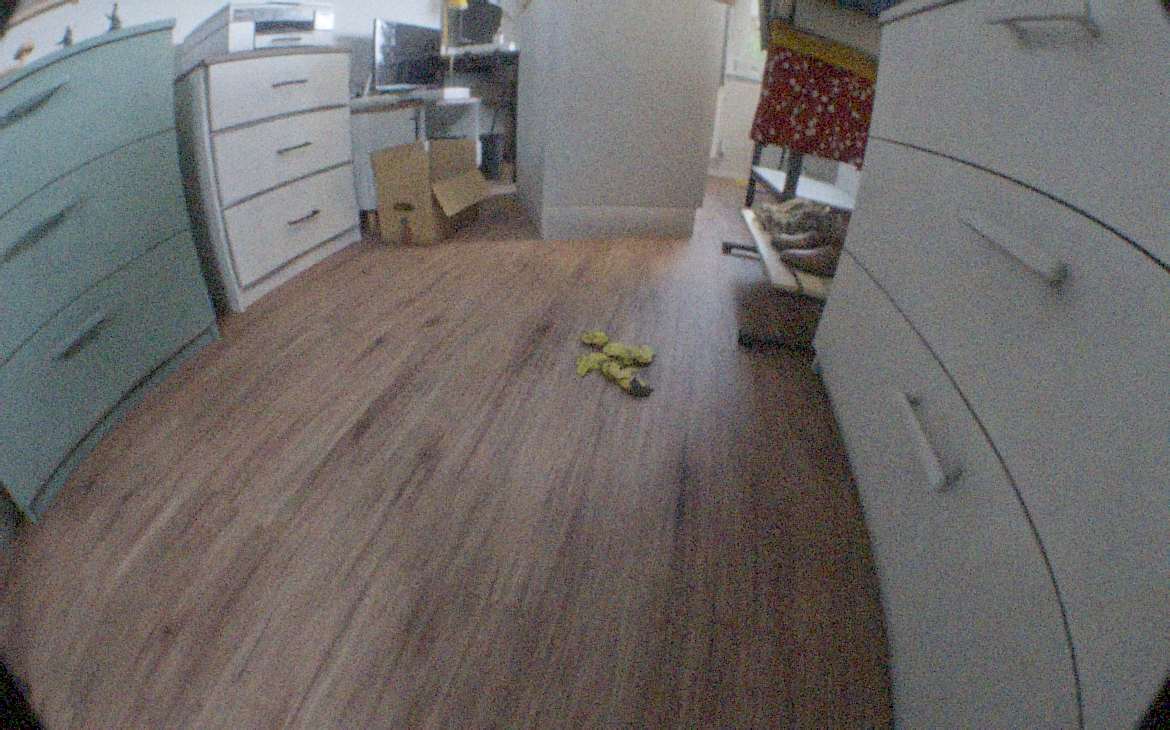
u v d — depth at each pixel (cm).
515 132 203.9
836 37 68.8
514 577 43.5
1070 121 12.9
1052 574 12.8
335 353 77.2
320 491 49.3
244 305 89.3
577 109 117.5
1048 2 8.2
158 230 52.3
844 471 58.7
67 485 29.3
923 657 23.2
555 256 126.6
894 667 29.9
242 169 76.2
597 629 38.7
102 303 40.2
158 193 49.7
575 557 46.4
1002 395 24.3
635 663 35.4
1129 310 9.5
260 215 86.9
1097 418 12.2
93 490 32.7
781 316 103.6
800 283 83.4
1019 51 16.6
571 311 97.6
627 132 125.8
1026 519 17.6
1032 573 14.8
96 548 25.2
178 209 56.4
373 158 120.1
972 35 23.4
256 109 73.6
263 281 96.7
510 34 267.5
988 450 24.9
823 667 32.8
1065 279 16.8
